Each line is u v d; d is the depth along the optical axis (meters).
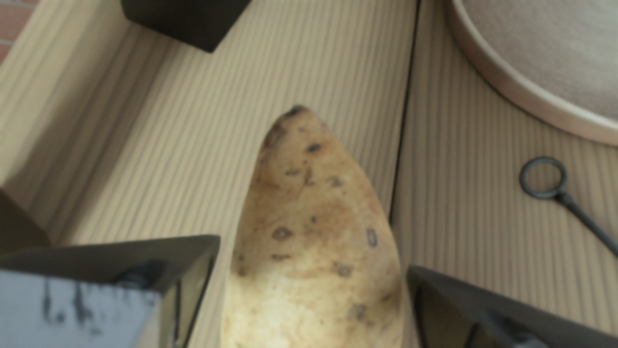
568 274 0.213
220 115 0.248
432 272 0.132
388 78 0.260
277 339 0.114
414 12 0.283
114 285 0.077
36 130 0.243
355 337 0.116
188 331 0.109
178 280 0.088
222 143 0.241
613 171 0.236
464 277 0.212
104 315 0.066
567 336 0.089
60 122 0.245
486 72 0.251
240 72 0.261
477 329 0.090
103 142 0.240
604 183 0.233
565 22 0.270
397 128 0.247
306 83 0.258
